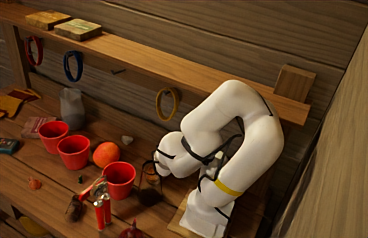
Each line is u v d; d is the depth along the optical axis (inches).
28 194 38.35
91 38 40.11
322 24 29.94
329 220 11.98
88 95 54.06
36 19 40.63
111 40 40.35
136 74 42.88
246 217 39.12
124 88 48.60
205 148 27.07
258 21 32.82
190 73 35.10
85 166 43.28
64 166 42.87
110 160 41.34
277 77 34.96
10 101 53.03
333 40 30.18
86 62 46.79
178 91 40.64
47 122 44.60
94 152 42.04
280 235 27.46
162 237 35.48
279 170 41.62
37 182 38.83
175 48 39.80
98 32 41.15
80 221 36.04
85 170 42.67
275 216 44.72
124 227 36.00
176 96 39.24
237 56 36.05
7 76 64.40
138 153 46.64
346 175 12.31
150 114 48.67
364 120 13.19
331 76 32.02
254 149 23.71
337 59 30.89
